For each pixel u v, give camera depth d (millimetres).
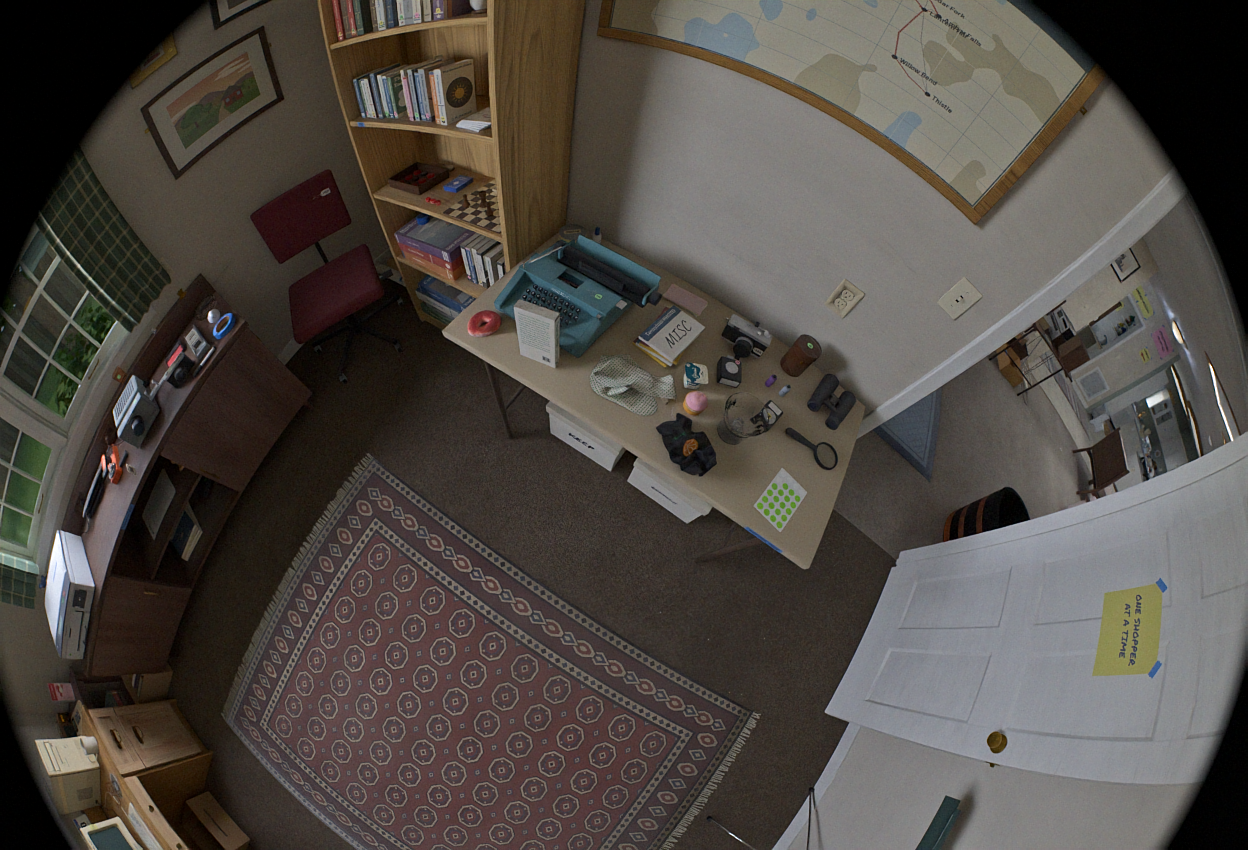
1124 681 300
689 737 1427
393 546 1457
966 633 1042
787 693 1534
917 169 429
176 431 781
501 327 962
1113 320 2476
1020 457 2314
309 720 1185
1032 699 606
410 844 1106
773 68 408
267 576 1316
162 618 897
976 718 772
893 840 837
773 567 1678
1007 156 258
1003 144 243
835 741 1495
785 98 469
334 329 1676
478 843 1168
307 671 1246
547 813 1259
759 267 929
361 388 1615
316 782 1101
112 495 608
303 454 1488
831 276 816
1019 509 1587
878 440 1980
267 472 1432
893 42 212
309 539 1401
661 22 389
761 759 1438
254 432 1195
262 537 1354
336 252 1454
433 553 1478
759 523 919
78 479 463
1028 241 367
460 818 1193
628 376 964
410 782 1203
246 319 1180
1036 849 305
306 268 1345
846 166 540
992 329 591
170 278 615
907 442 2017
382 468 1532
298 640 1273
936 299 661
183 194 457
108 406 569
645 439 932
